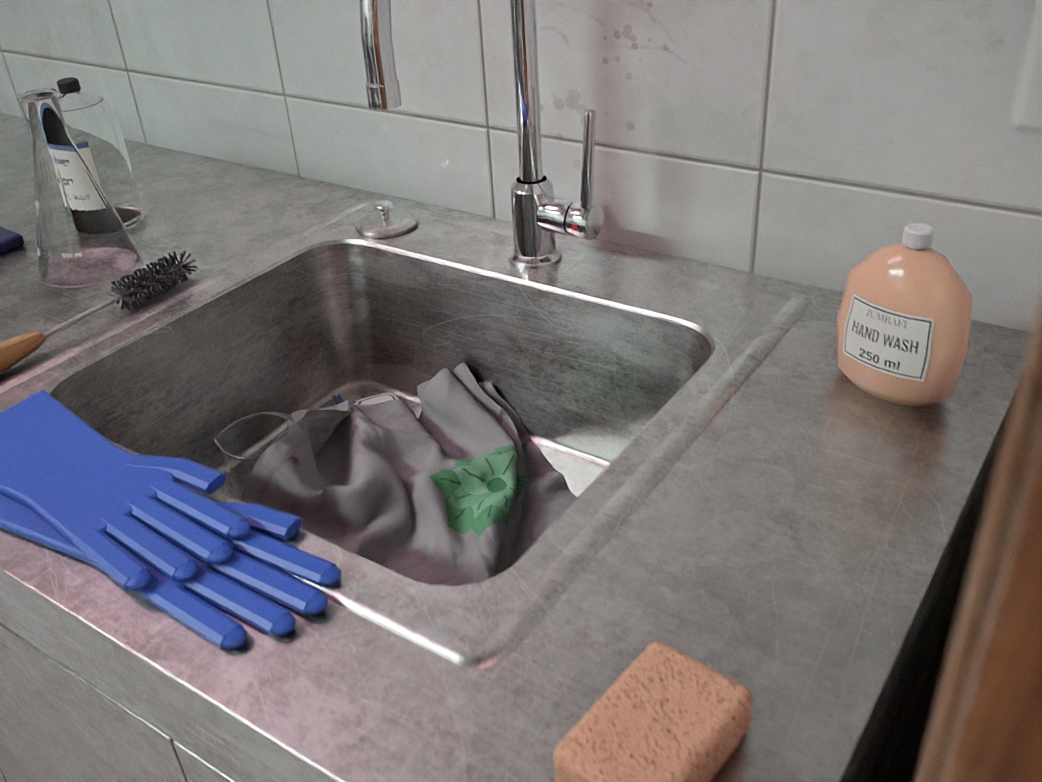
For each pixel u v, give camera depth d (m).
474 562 0.813
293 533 0.633
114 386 0.873
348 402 0.995
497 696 0.520
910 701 0.687
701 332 0.836
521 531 0.886
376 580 0.596
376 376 1.110
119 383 0.877
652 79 0.891
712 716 0.462
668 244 0.966
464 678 0.531
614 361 0.910
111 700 0.760
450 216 1.075
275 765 0.519
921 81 0.763
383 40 0.702
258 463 0.847
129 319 0.907
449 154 1.070
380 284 1.046
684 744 0.450
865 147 0.811
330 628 0.568
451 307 1.001
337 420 0.950
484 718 0.508
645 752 0.448
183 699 0.550
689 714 0.464
